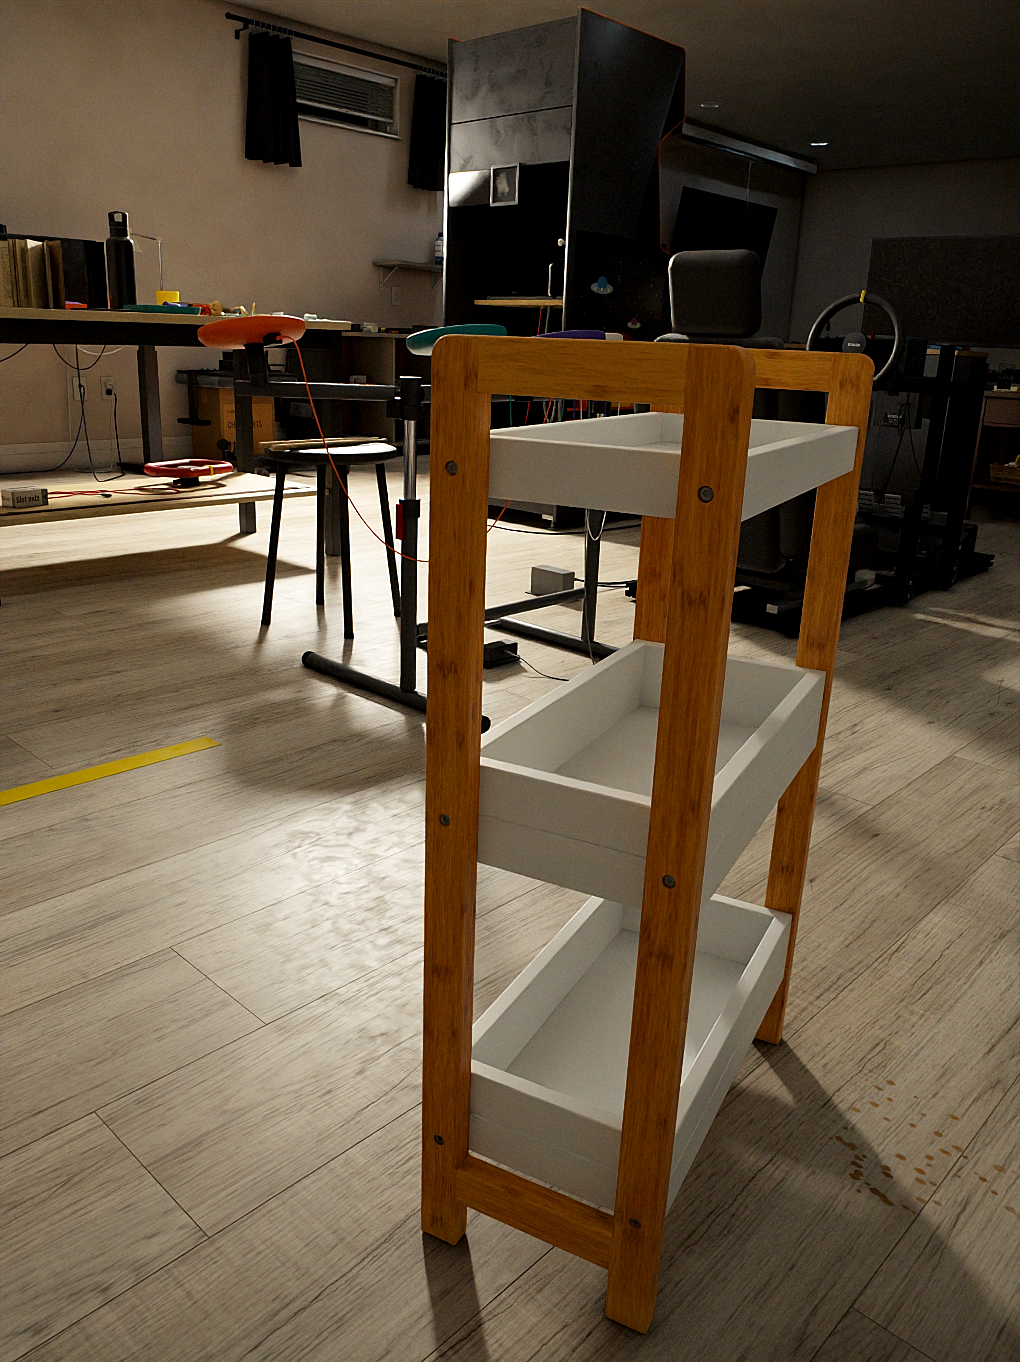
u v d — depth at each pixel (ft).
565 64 11.614
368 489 16.160
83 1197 2.819
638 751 3.034
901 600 9.813
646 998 2.226
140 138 16.792
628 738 3.131
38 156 15.730
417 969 3.933
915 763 6.118
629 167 12.508
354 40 19.203
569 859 2.307
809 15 16.801
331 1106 3.208
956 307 11.408
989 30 17.024
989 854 5.019
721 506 1.875
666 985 2.194
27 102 15.425
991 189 27.952
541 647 8.152
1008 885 4.726
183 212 17.633
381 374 20.251
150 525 12.559
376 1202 2.853
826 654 3.142
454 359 2.050
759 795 2.584
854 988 3.914
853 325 31.391
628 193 12.607
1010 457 16.544
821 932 4.289
